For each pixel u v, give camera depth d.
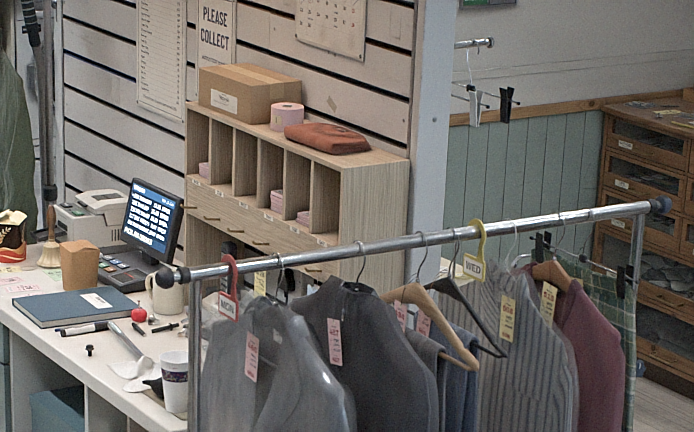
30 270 5.001
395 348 3.581
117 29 5.217
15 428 4.857
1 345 4.781
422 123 4.032
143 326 4.596
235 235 4.463
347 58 4.230
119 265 4.936
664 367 6.826
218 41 4.721
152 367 4.289
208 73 4.474
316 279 4.507
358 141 4.114
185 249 4.697
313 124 4.249
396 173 4.066
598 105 6.872
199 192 4.585
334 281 3.748
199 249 4.716
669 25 6.934
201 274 3.486
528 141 6.776
